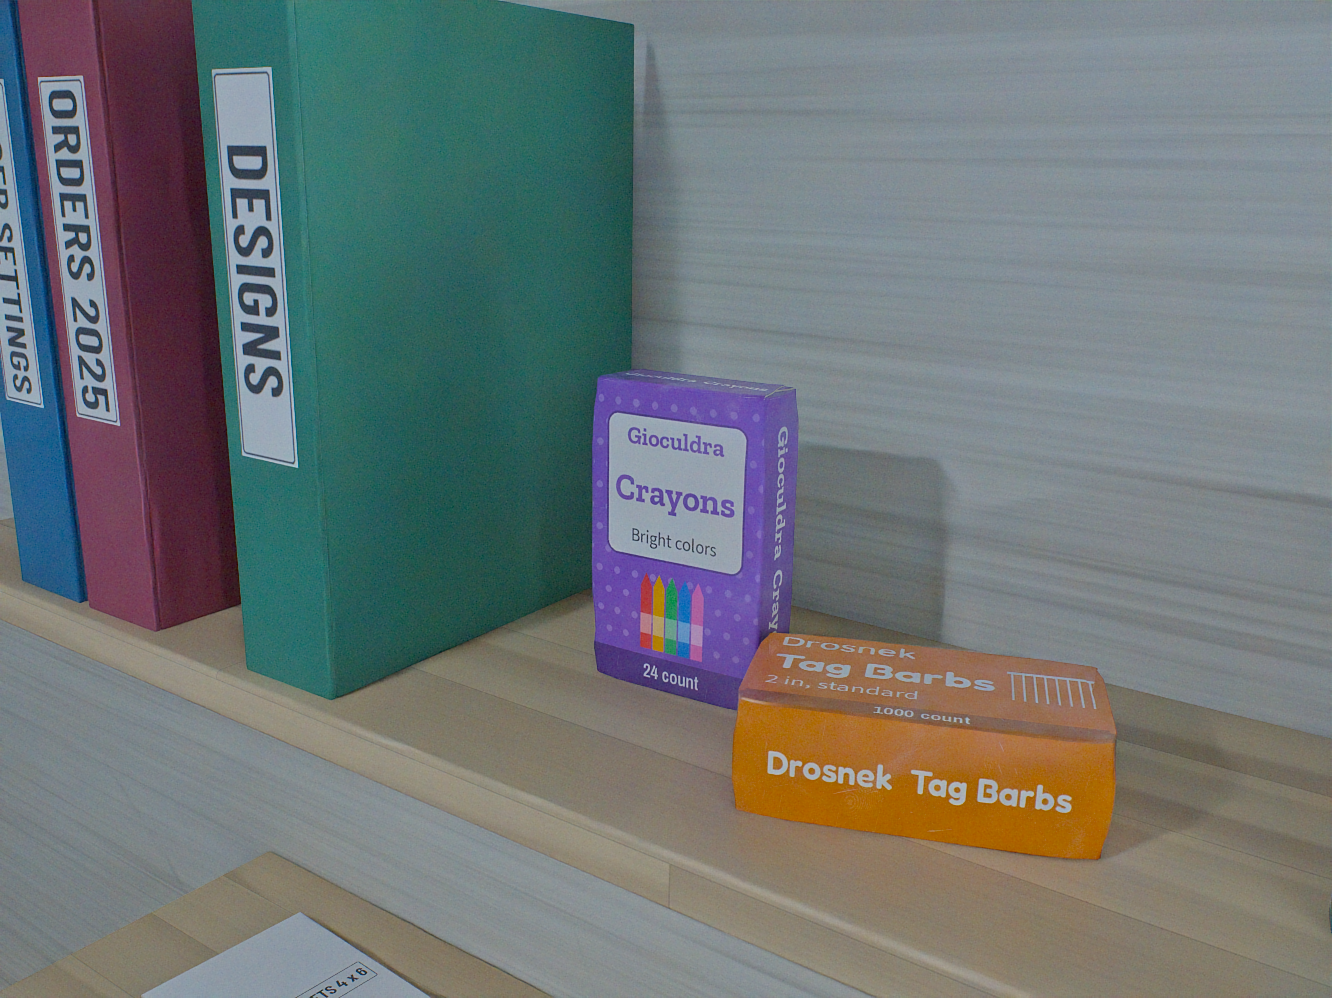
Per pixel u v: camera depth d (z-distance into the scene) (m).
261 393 0.420
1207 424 0.426
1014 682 0.371
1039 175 0.441
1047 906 0.322
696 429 0.415
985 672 0.378
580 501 0.539
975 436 0.477
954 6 0.446
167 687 0.482
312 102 0.386
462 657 0.476
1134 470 0.444
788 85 0.491
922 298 0.477
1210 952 0.304
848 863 0.340
